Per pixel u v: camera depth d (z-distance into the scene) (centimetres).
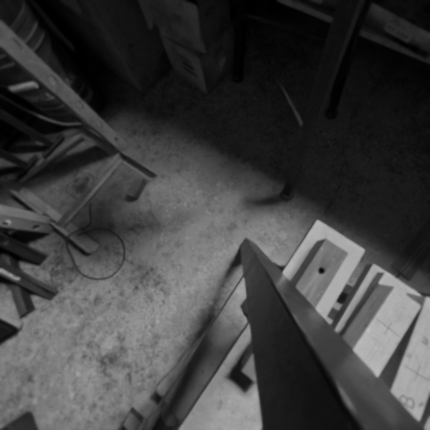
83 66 99.8
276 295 15.4
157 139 88.1
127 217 80.1
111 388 66.1
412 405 23.5
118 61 82.1
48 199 83.3
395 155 81.9
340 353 9.9
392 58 93.5
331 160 82.4
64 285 74.7
